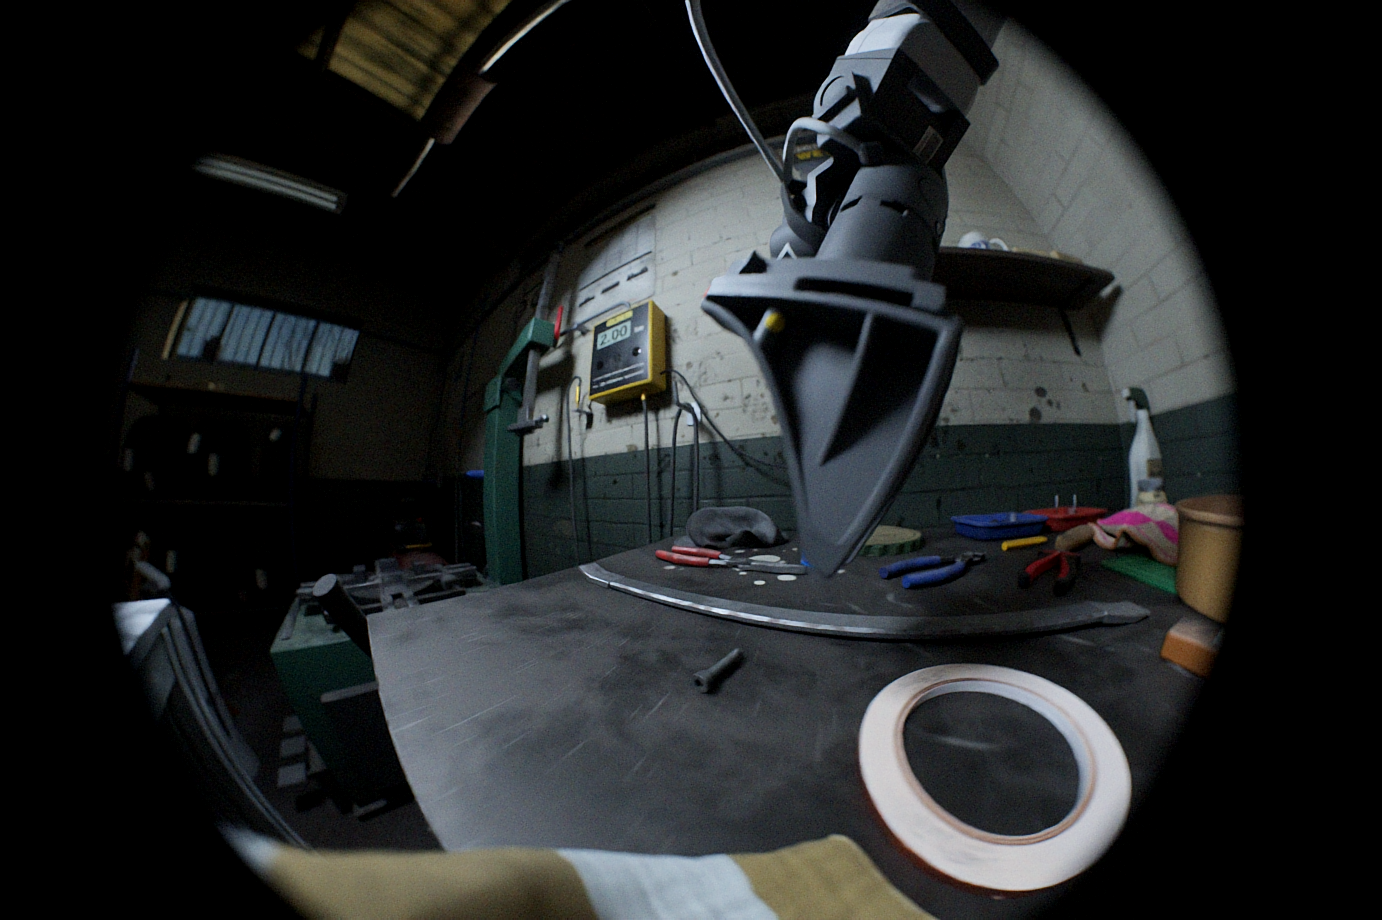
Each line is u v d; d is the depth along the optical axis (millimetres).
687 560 320
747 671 114
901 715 55
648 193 802
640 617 184
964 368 356
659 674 116
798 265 77
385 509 1674
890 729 51
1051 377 217
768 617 157
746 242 613
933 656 84
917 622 107
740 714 84
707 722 81
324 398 1097
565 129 702
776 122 587
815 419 80
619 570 307
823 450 75
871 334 55
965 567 163
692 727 79
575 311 960
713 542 418
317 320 853
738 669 116
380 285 1341
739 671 115
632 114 664
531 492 1038
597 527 840
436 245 1286
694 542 417
